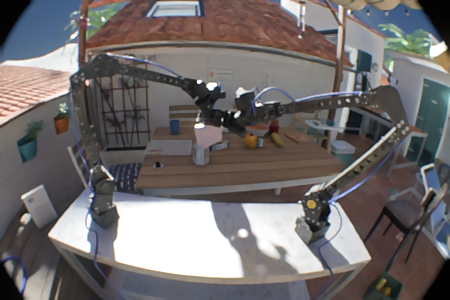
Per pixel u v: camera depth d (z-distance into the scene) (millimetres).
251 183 892
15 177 700
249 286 840
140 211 692
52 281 422
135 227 614
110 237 550
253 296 784
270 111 604
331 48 2350
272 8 3155
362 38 3228
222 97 894
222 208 753
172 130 1333
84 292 645
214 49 1922
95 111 1889
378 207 1738
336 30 2384
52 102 1143
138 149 2151
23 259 422
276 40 1992
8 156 638
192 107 1836
